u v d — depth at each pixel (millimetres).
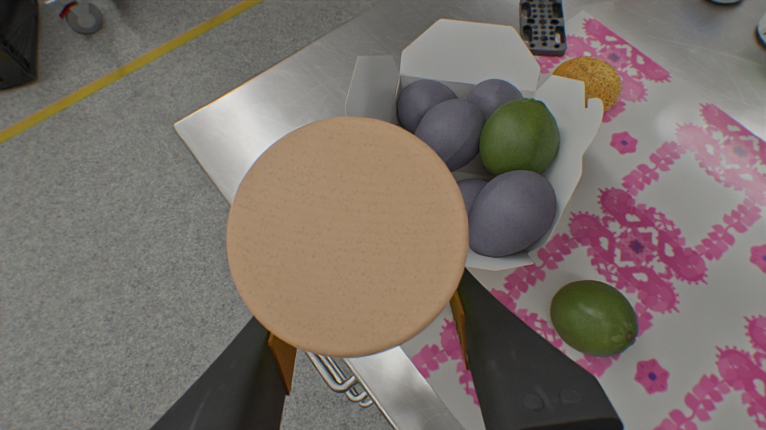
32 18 1804
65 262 1420
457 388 401
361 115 376
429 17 589
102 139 1607
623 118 515
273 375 143
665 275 439
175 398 1250
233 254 112
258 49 1766
